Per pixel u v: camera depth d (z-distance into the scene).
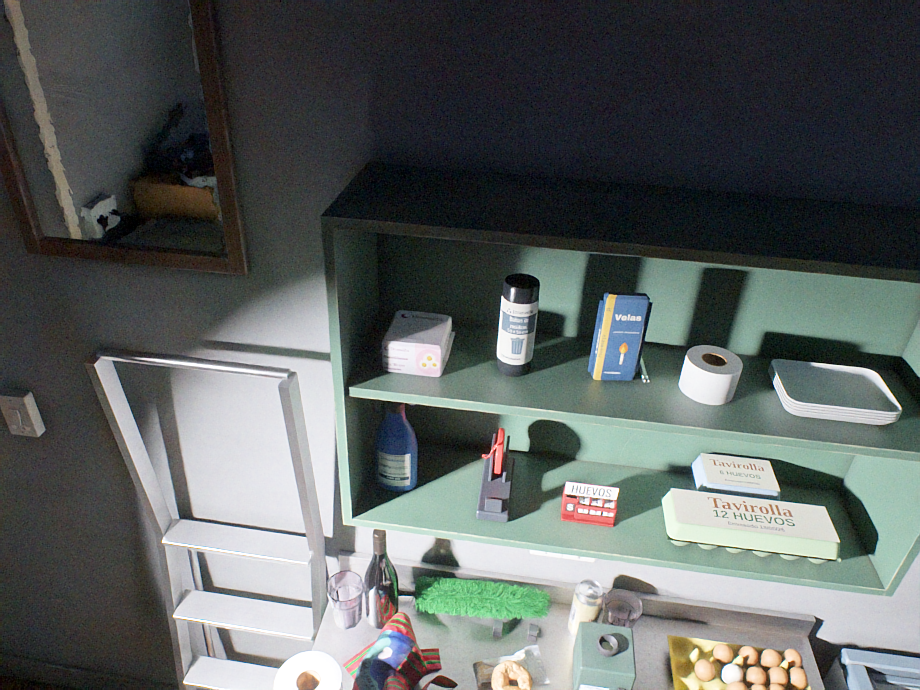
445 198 1.019
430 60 1.057
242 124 1.156
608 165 1.103
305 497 1.469
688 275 1.171
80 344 1.473
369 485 1.338
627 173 1.105
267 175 1.199
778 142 1.045
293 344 1.389
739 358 1.112
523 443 1.423
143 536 1.800
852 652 1.563
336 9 1.036
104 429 1.604
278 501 1.648
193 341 1.423
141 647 2.102
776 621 1.593
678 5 0.967
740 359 1.222
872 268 0.866
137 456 1.497
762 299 1.174
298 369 1.421
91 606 2.020
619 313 1.075
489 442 1.435
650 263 1.170
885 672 1.543
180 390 1.502
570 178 1.123
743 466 1.321
